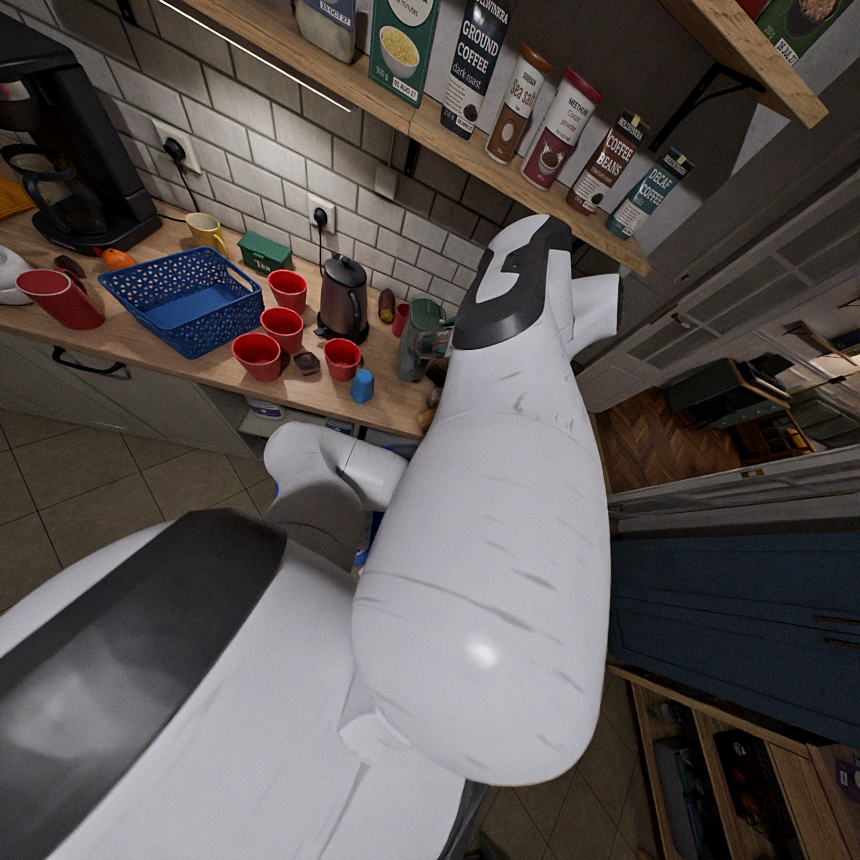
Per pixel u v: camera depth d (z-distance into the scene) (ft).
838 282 4.629
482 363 0.481
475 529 0.257
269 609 0.284
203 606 0.241
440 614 0.217
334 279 2.232
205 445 3.996
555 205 1.949
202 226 2.554
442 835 0.323
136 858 0.187
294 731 0.250
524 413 0.381
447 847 0.326
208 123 2.182
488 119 2.000
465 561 0.239
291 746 0.245
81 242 2.144
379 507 1.316
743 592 3.910
